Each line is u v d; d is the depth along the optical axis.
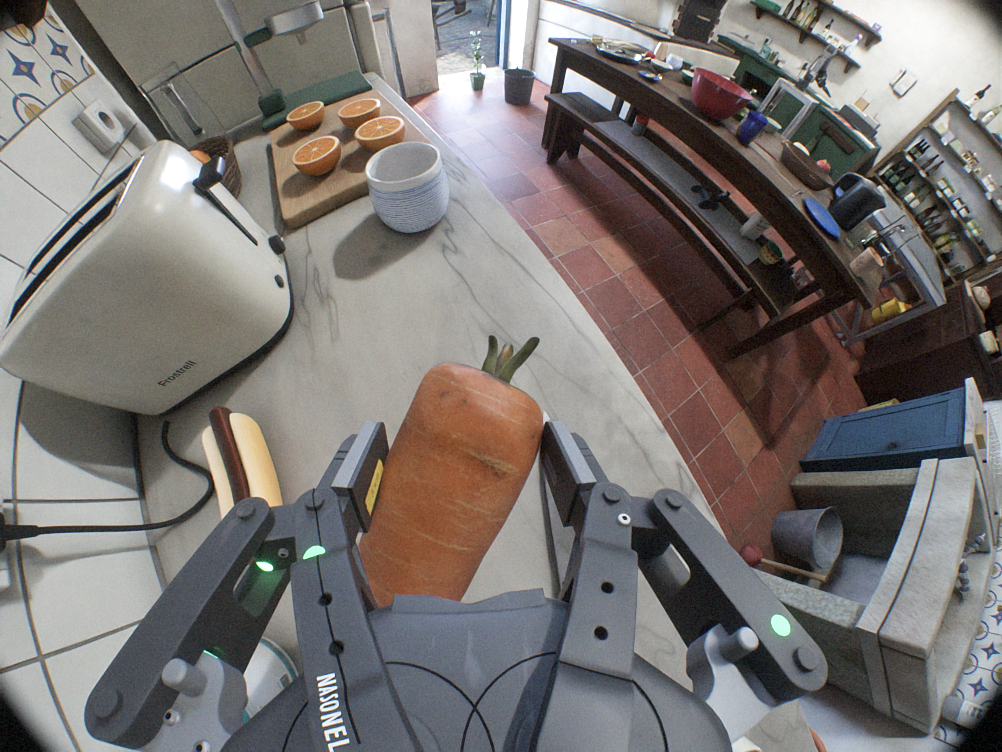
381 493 0.091
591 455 0.094
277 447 0.227
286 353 0.260
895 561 0.332
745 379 1.243
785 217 0.748
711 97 0.732
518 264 0.307
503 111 1.996
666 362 1.253
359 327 0.273
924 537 0.295
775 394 1.222
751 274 0.920
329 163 0.308
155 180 0.105
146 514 0.186
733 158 0.812
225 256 0.169
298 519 0.054
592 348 0.276
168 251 0.122
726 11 1.724
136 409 0.181
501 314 0.284
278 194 0.346
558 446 0.094
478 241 0.316
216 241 0.159
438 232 0.319
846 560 0.714
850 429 0.928
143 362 0.153
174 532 0.181
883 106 1.041
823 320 1.442
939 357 0.694
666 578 0.061
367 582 0.058
